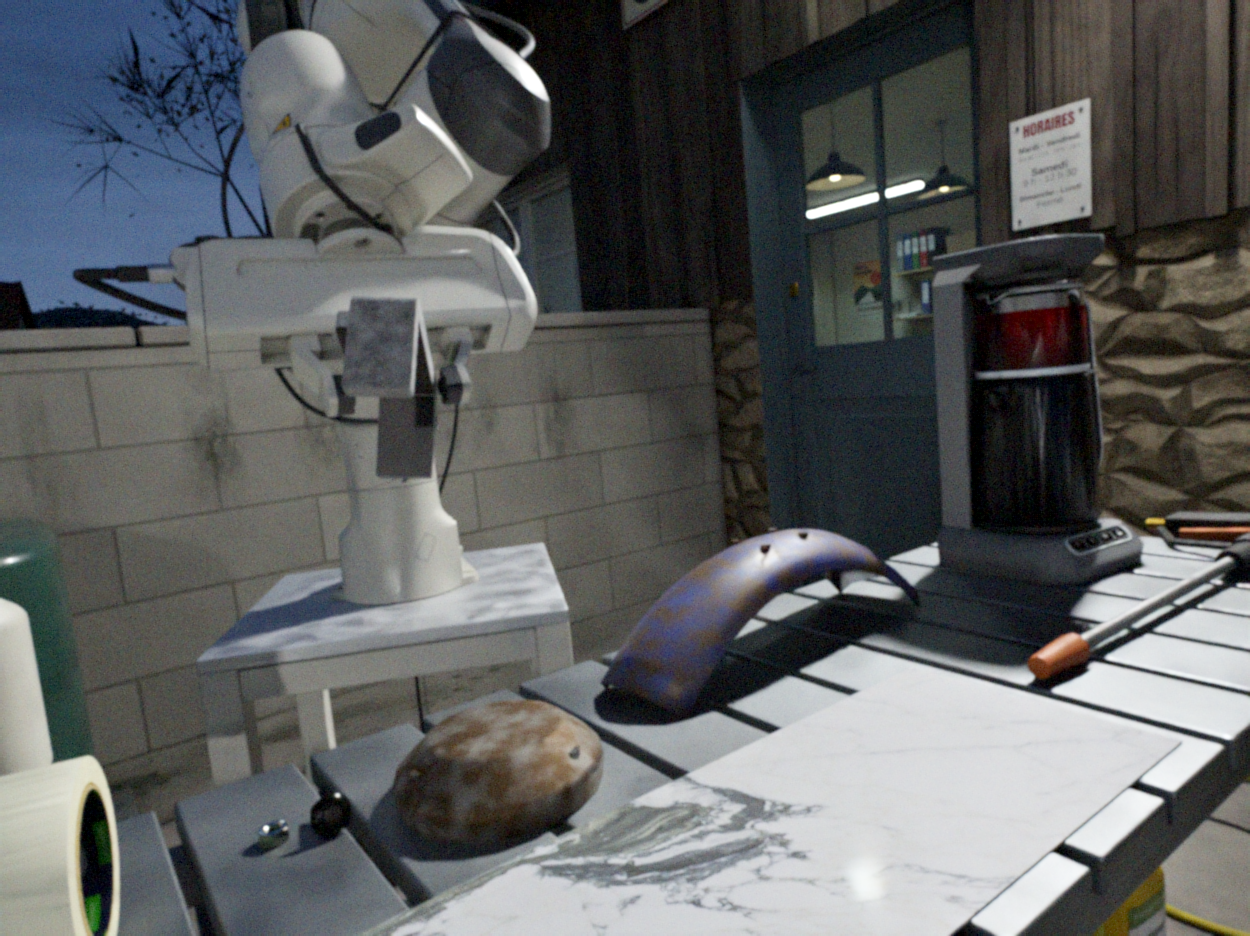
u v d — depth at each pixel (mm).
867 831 503
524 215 4518
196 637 2192
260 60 556
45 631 1434
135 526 2098
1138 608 799
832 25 2596
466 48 564
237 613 2249
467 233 529
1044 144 2122
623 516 3026
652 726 680
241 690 857
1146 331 2013
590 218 3781
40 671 1420
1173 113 1903
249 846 554
